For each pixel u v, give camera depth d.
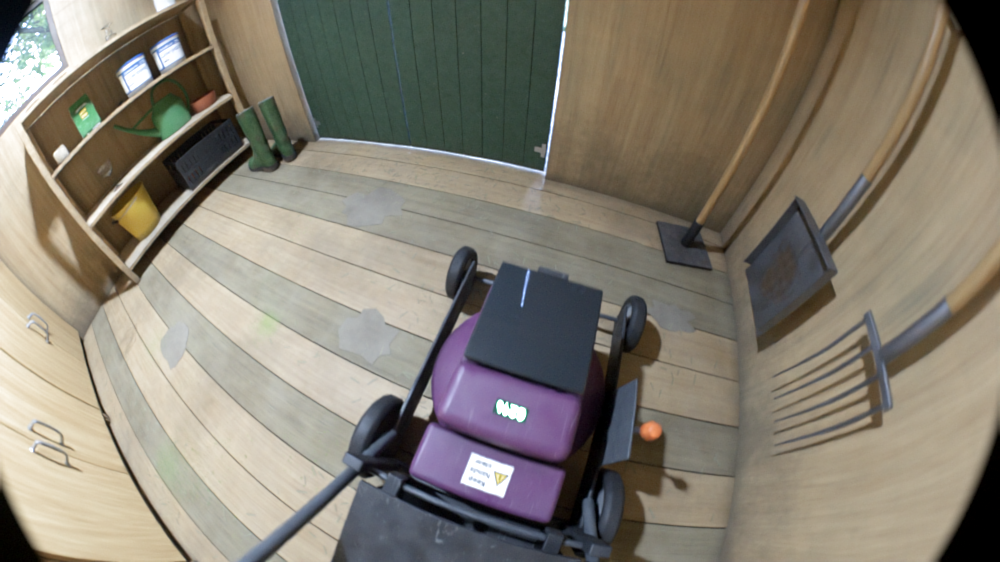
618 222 1.033
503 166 1.223
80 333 0.610
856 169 0.319
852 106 0.297
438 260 0.926
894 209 0.215
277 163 1.282
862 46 0.197
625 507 0.515
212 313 0.792
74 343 0.498
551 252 0.944
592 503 0.419
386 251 0.948
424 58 0.934
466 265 0.797
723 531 0.433
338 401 0.663
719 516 0.460
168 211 1.013
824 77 0.375
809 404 0.374
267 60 1.033
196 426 0.562
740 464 0.516
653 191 1.022
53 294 0.426
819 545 0.169
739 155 0.627
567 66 0.789
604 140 0.947
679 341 0.757
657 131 0.839
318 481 0.541
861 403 0.235
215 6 0.755
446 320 0.662
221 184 1.268
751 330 0.683
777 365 0.526
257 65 1.066
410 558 0.276
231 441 0.561
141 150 0.851
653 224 1.033
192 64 0.937
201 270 0.905
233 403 0.625
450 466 0.405
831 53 0.318
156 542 0.244
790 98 0.522
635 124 0.855
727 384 0.668
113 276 0.837
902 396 0.144
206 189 1.258
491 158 1.220
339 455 0.585
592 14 0.631
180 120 0.905
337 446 0.597
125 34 0.362
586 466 0.531
